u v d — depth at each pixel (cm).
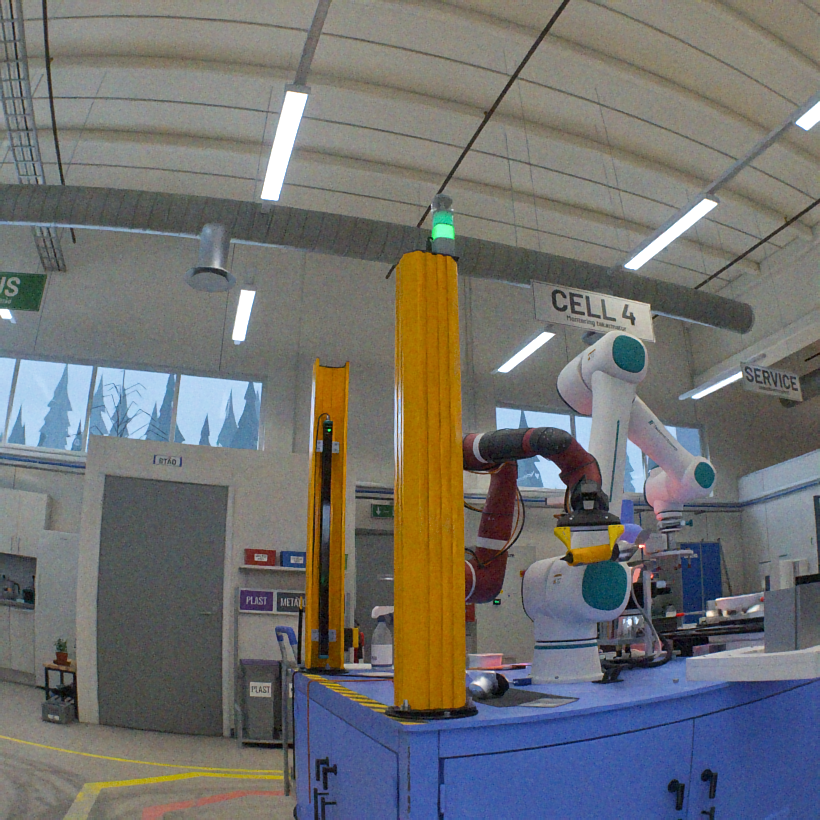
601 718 123.0
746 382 606.0
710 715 131.0
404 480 135.5
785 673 117.0
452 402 141.3
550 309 474.6
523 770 115.0
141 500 508.6
